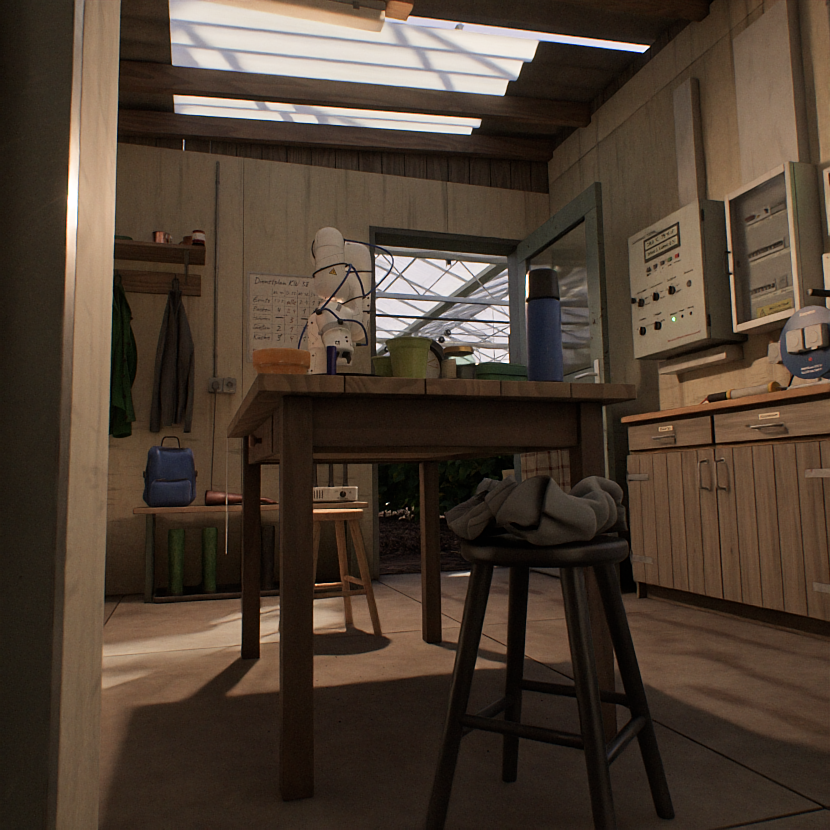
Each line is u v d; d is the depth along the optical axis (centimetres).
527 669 202.0
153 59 339.5
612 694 115.4
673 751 139.2
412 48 346.0
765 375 283.8
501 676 195.2
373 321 415.5
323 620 281.0
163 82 340.4
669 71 344.6
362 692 182.5
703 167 319.6
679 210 304.0
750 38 286.2
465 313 1203.0
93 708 57.3
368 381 127.0
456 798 120.1
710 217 293.9
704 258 290.7
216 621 282.9
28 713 39.6
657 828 108.6
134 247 357.5
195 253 368.3
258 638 221.2
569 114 408.9
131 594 359.4
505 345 1108.9
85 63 48.6
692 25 328.9
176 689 188.2
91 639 55.6
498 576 403.6
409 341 134.5
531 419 143.3
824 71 259.1
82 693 51.3
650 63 359.2
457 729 105.6
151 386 374.3
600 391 141.4
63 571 43.3
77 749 49.4
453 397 135.1
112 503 362.6
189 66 346.2
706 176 318.4
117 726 159.7
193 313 384.8
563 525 99.7
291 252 404.9
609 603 113.2
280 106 392.5
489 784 125.5
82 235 48.4
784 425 239.8
